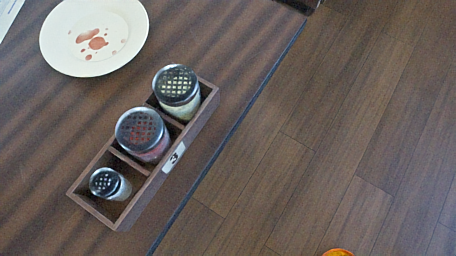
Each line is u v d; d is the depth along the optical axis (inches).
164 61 21.04
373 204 45.76
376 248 43.44
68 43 21.48
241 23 22.18
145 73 20.70
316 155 48.75
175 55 21.21
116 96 20.07
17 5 23.07
